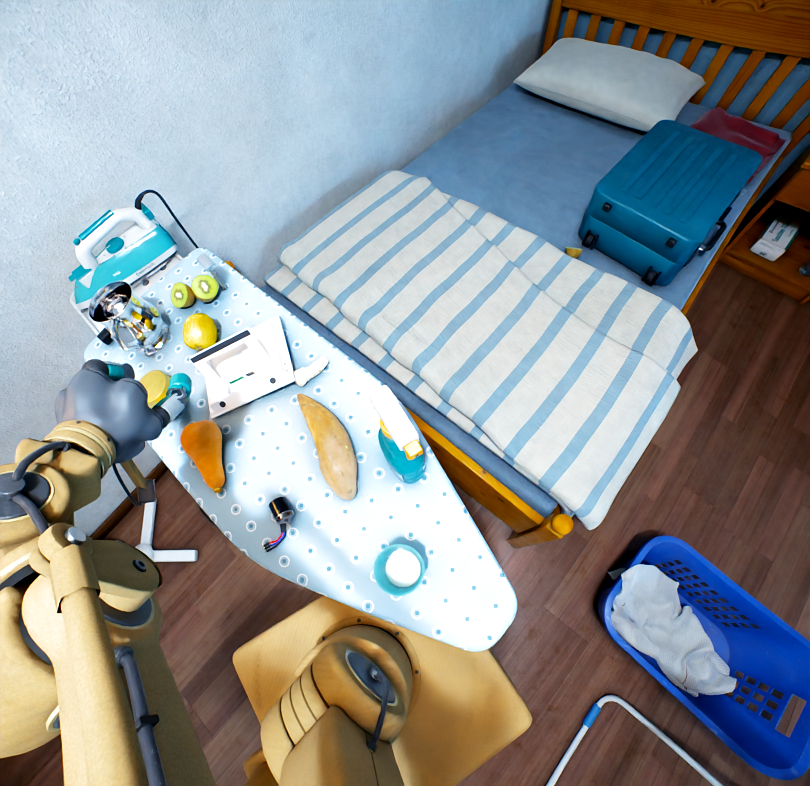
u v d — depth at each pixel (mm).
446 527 593
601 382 1015
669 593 1200
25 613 203
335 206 1498
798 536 1281
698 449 1438
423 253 1234
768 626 1023
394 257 1238
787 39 1344
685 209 1081
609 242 1238
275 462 657
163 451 683
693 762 937
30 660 195
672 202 1093
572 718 1147
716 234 1193
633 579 1061
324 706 354
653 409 1006
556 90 1567
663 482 1406
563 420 986
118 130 803
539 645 1242
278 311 777
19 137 696
